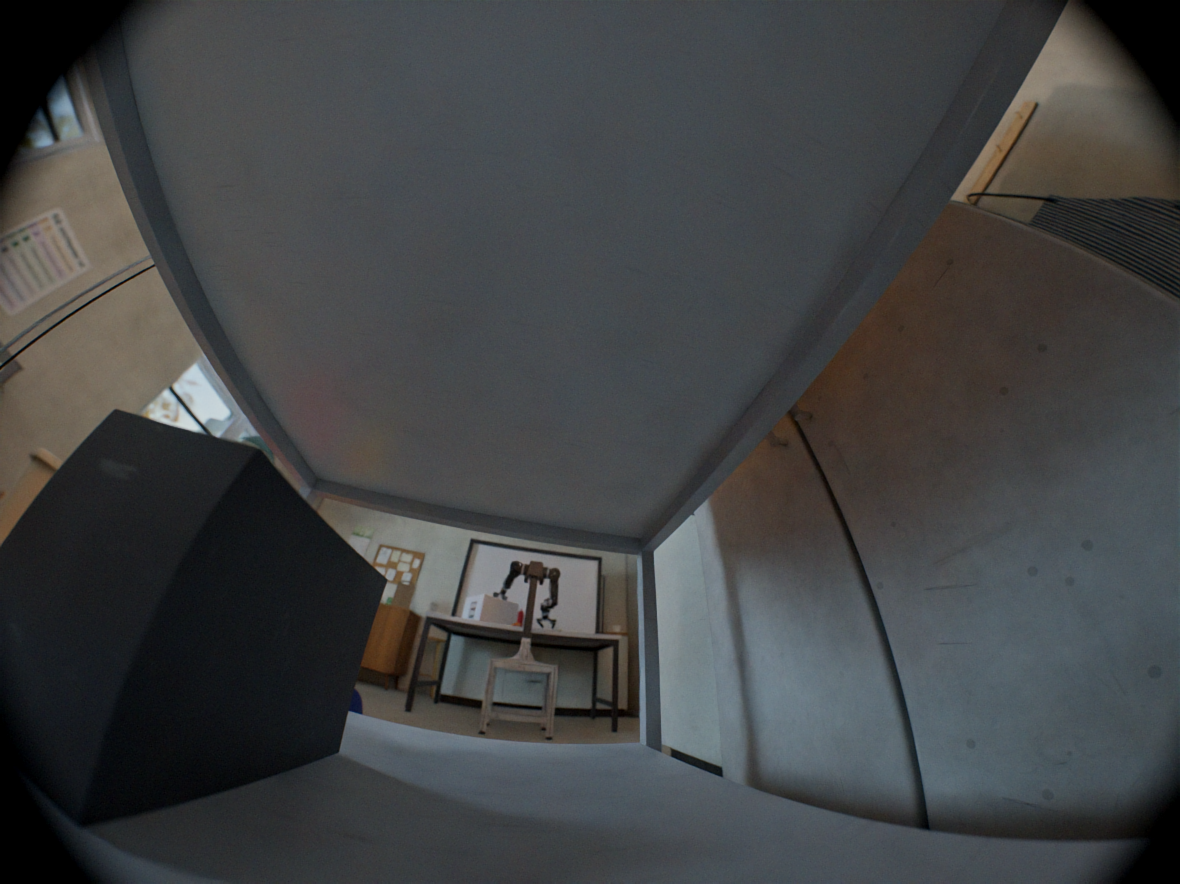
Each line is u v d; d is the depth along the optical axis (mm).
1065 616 149
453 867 122
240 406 467
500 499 799
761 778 512
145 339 988
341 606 306
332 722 262
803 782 412
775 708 563
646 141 237
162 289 1008
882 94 154
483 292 376
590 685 2715
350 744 307
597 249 335
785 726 516
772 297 367
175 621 97
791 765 457
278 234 267
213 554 133
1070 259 146
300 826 105
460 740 494
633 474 695
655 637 772
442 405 540
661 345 440
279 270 307
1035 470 215
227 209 218
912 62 118
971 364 307
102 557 77
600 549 934
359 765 250
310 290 342
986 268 264
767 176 251
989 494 273
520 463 674
